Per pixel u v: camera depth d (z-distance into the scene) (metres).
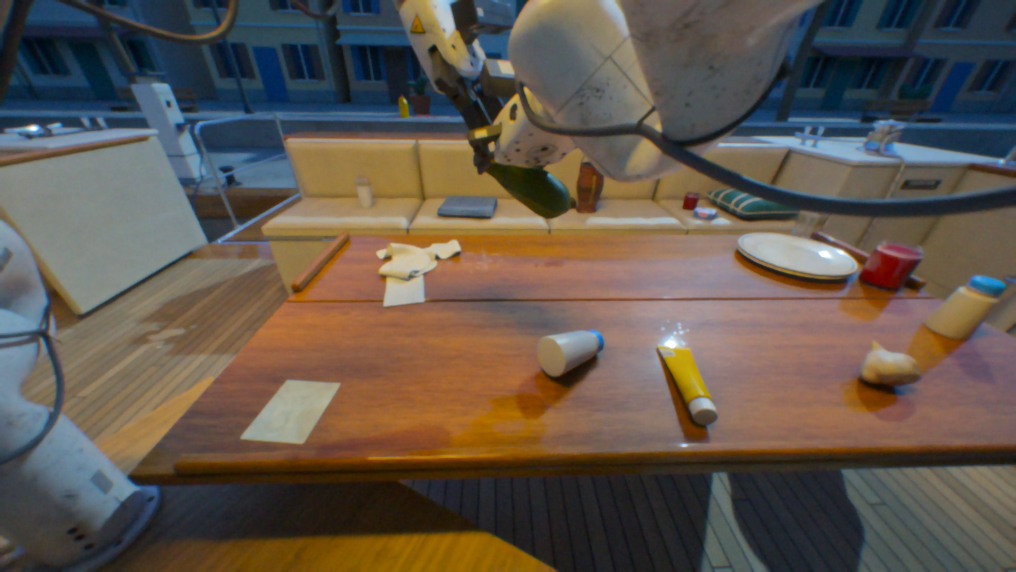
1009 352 0.605
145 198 2.137
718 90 0.143
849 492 1.105
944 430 0.468
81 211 1.795
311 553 0.443
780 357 0.584
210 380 0.692
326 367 0.548
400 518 0.480
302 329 0.626
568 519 1.024
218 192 3.671
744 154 2.075
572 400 0.501
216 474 0.403
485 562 0.438
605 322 0.659
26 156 1.576
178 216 2.366
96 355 1.588
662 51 0.128
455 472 0.414
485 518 1.023
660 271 0.837
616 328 0.644
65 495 0.392
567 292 0.747
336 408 0.482
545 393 0.511
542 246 0.953
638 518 1.029
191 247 2.465
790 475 1.150
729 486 1.116
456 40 0.426
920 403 0.506
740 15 0.103
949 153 1.932
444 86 0.418
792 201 0.131
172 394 1.401
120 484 0.451
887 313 0.699
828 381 0.540
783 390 0.523
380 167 2.057
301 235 1.803
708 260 0.894
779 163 2.117
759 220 1.917
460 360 0.566
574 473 0.424
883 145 1.844
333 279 0.780
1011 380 0.548
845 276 0.791
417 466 0.405
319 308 0.682
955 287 1.807
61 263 1.706
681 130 0.163
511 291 0.747
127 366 1.532
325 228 1.784
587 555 0.947
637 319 0.668
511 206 2.081
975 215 1.731
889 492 1.107
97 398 1.378
